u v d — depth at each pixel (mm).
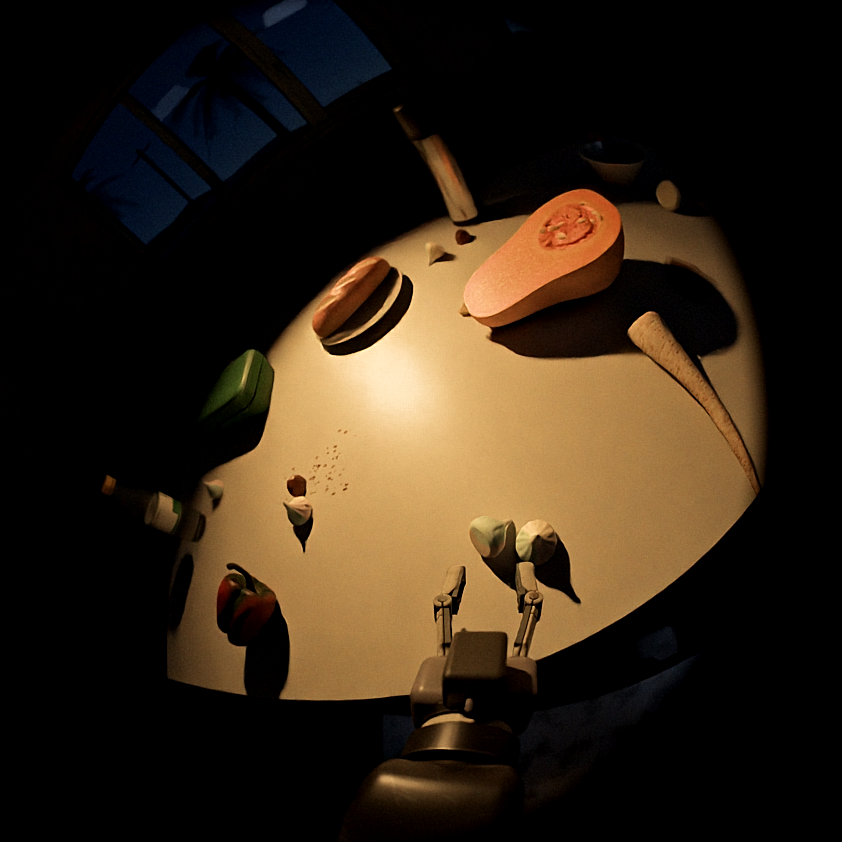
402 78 878
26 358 1115
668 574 133
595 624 159
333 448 433
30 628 628
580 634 163
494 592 229
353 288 510
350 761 686
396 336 469
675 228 216
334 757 720
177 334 1739
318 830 499
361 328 514
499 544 224
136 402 1899
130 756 627
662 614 365
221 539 490
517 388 308
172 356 1847
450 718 75
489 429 308
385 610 278
